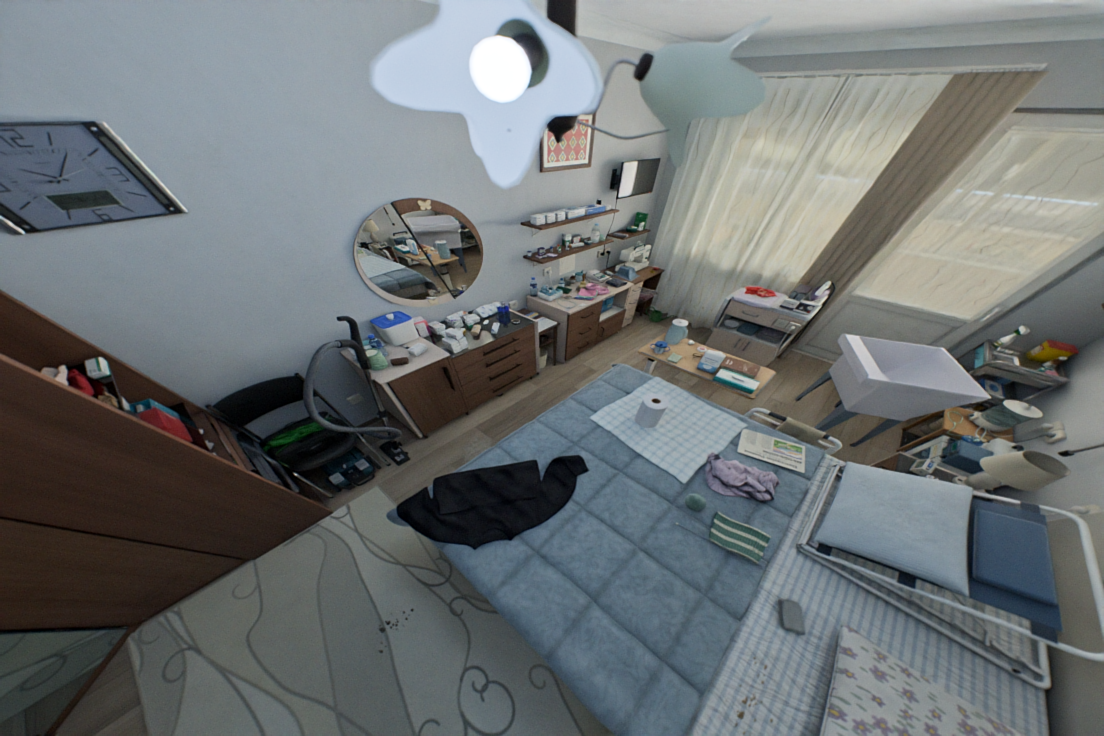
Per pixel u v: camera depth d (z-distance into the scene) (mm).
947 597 1174
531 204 2331
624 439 1680
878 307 2852
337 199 1535
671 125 585
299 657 1485
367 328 2053
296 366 1893
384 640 1539
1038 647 1057
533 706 1380
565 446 1652
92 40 920
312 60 1219
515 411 2730
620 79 2194
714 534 1304
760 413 2776
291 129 1292
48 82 914
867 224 2314
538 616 1088
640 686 966
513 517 1343
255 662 1469
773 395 2959
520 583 1166
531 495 1410
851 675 937
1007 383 2459
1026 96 1798
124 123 1034
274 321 1671
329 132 1373
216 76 1097
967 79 1716
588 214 2578
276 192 1376
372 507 2047
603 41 1948
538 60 404
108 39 934
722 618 1095
